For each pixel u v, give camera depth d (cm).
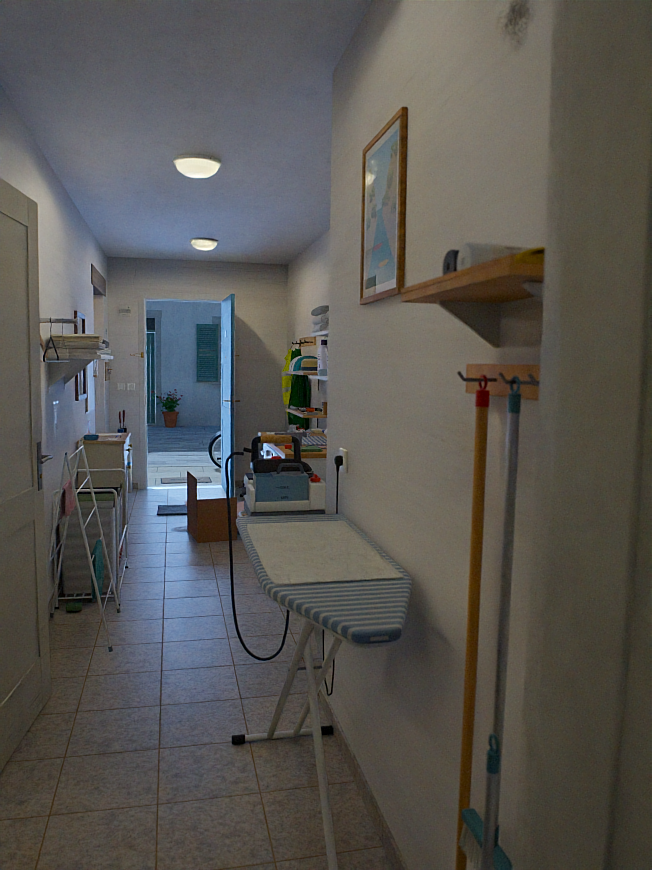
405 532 183.0
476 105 137.6
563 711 67.1
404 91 180.5
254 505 238.1
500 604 113.4
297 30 228.1
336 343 258.6
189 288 758.6
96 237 621.2
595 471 62.4
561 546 67.3
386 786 200.4
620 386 59.1
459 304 126.5
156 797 221.5
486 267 94.7
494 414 131.7
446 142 153.1
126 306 741.6
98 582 344.7
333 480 265.0
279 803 220.1
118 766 238.3
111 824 207.3
